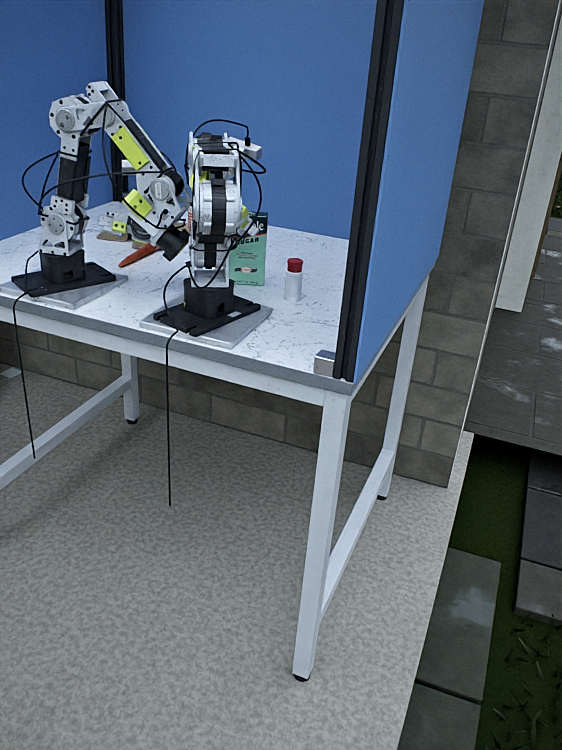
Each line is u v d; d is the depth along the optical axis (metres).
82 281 1.495
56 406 2.718
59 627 1.747
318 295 1.582
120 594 1.865
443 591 2.119
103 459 2.422
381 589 1.953
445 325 2.135
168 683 1.623
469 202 1.940
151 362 2.665
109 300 1.469
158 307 1.452
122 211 2.125
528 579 2.191
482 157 1.872
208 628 1.783
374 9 1.703
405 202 1.235
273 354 1.287
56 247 1.442
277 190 2.029
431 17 1.068
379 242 1.101
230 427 2.659
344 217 1.984
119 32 1.983
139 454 2.466
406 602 1.913
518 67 1.737
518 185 1.868
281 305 1.511
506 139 1.827
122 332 1.364
